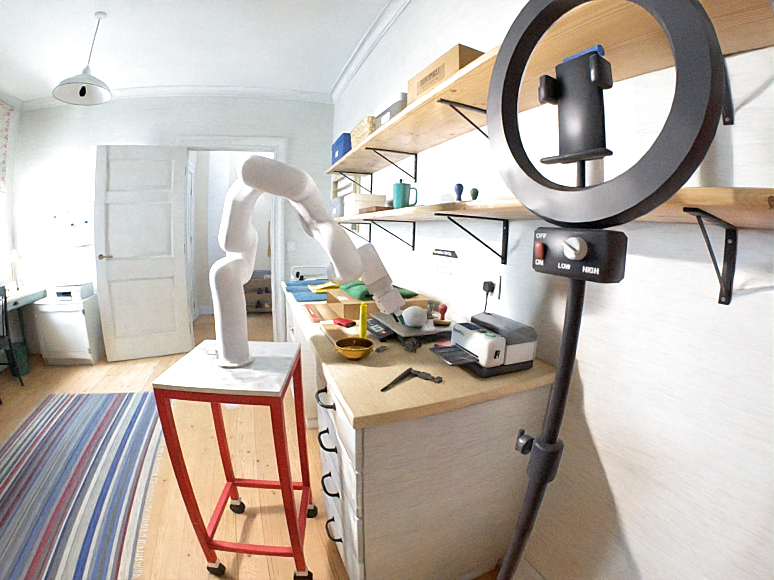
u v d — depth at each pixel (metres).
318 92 3.130
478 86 0.781
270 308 4.710
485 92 0.814
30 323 2.361
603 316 0.725
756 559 0.277
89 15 1.209
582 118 0.289
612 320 0.700
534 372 0.828
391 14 1.753
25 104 1.940
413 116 1.057
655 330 0.594
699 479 0.450
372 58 2.176
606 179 0.693
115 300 2.567
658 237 0.581
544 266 0.336
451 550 0.839
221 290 0.862
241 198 0.844
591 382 0.753
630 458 0.621
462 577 0.920
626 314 0.664
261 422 2.005
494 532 0.902
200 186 4.307
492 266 1.128
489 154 1.102
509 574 0.382
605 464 0.686
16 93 1.697
